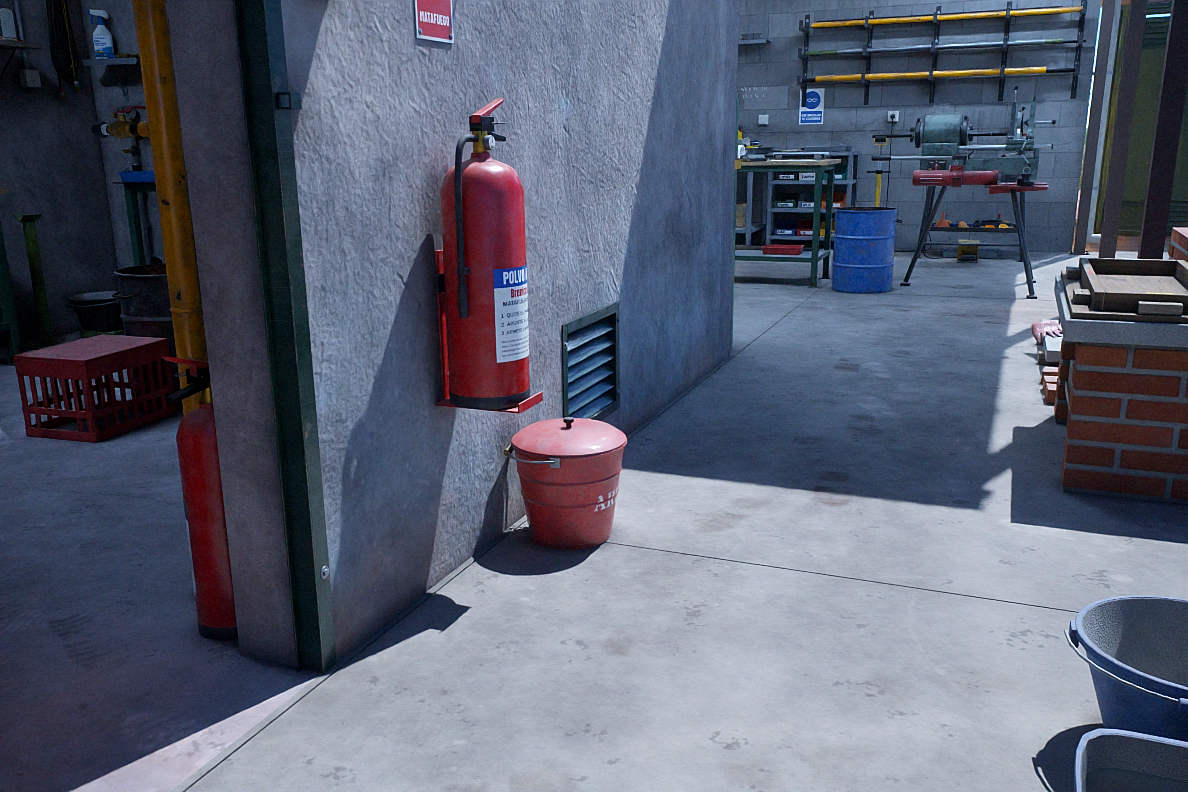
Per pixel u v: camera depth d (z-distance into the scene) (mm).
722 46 4174
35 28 5200
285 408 1848
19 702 1893
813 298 6362
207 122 1765
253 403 1879
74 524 2762
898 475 3062
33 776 1673
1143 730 1596
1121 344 2764
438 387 2288
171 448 3430
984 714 1807
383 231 2035
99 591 2349
